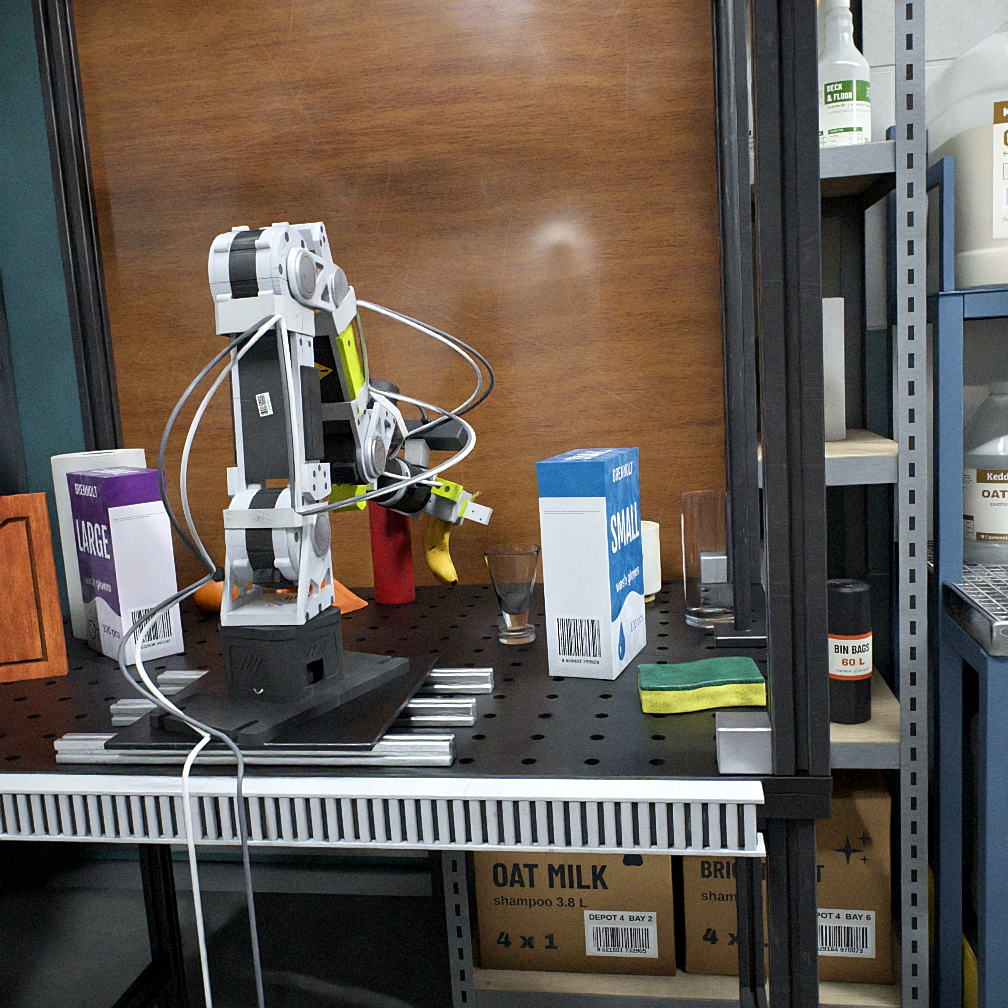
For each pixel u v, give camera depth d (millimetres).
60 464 1231
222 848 2306
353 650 1137
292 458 842
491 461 1406
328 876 2221
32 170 2135
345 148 1374
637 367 1353
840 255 1806
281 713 831
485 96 1333
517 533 1415
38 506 1083
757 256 710
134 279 1452
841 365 1631
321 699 860
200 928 762
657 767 765
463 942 1622
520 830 745
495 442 1401
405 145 1360
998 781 1315
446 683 966
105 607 1154
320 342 977
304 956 1931
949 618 1480
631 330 1347
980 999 1382
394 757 796
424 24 1332
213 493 1482
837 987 1582
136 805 793
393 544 1331
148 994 1493
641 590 1068
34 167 2134
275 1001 1798
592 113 1314
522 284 1362
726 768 742
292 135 1383
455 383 1398
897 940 1695
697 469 1361
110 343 1468
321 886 2180
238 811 744
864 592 1514
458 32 1326
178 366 1461
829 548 1893
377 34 1344
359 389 1018
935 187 1521
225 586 873
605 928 1640
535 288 1360
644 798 722
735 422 1041
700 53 1281
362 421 1039
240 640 868
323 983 1842
